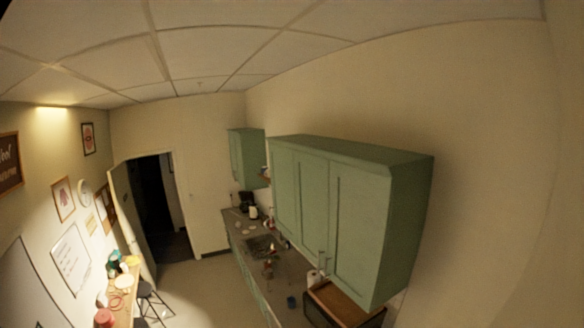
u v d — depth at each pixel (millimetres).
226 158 3488
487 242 644
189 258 3581
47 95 643
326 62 1438
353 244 994
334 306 1274
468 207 734
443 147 819
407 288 1076
